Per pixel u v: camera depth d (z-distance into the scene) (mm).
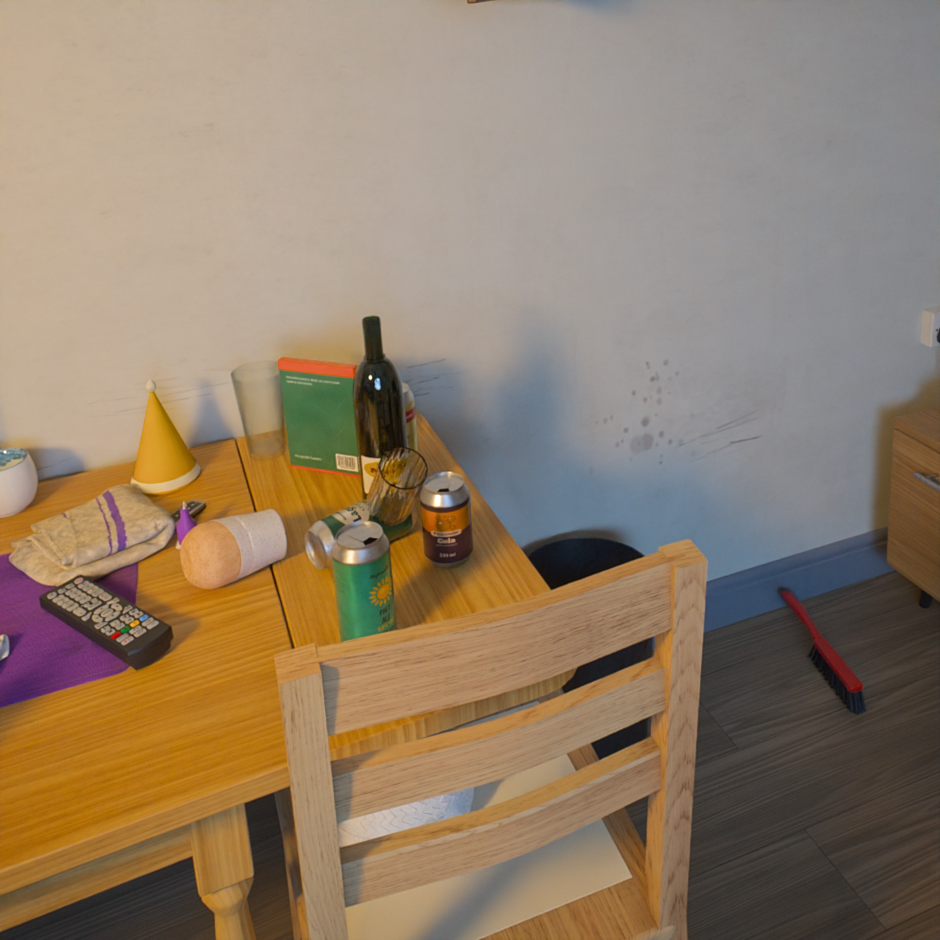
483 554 1299
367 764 876
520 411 1901
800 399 2175
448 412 1839
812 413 2199
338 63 1594
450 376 1821
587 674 1762
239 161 1573
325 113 1606
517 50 1708
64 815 940
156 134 1515
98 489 1526
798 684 2055
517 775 1298
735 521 2192
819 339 2151
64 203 1491
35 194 1473
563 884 1149
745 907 1599
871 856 1677
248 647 1147
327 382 1482
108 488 1527
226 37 1519
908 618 2240
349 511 1297
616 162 1842
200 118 1534
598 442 1992
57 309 1526
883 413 2284
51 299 1519
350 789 874
